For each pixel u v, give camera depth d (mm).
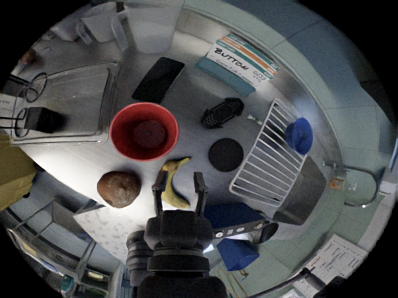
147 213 300
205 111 280
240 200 360
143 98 247
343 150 367
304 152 312
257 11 96
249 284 873
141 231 494
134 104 169
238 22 154
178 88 268
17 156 463
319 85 214
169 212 81
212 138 307
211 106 293
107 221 458
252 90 267
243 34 187
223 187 337
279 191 401
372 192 319
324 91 219
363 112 146
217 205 337
